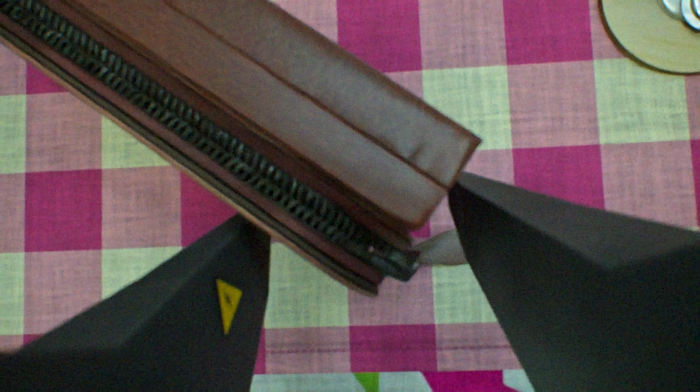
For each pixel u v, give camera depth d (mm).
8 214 171
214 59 76
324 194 78
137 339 55
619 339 50
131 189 168
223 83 76
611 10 158
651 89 158
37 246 169
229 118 78
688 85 158
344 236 82
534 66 162
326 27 167
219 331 76
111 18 78
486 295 89
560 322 62
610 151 158
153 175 168
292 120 74
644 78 159
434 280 159
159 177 168
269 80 75
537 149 159
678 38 156
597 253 53
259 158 80
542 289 65
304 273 162
